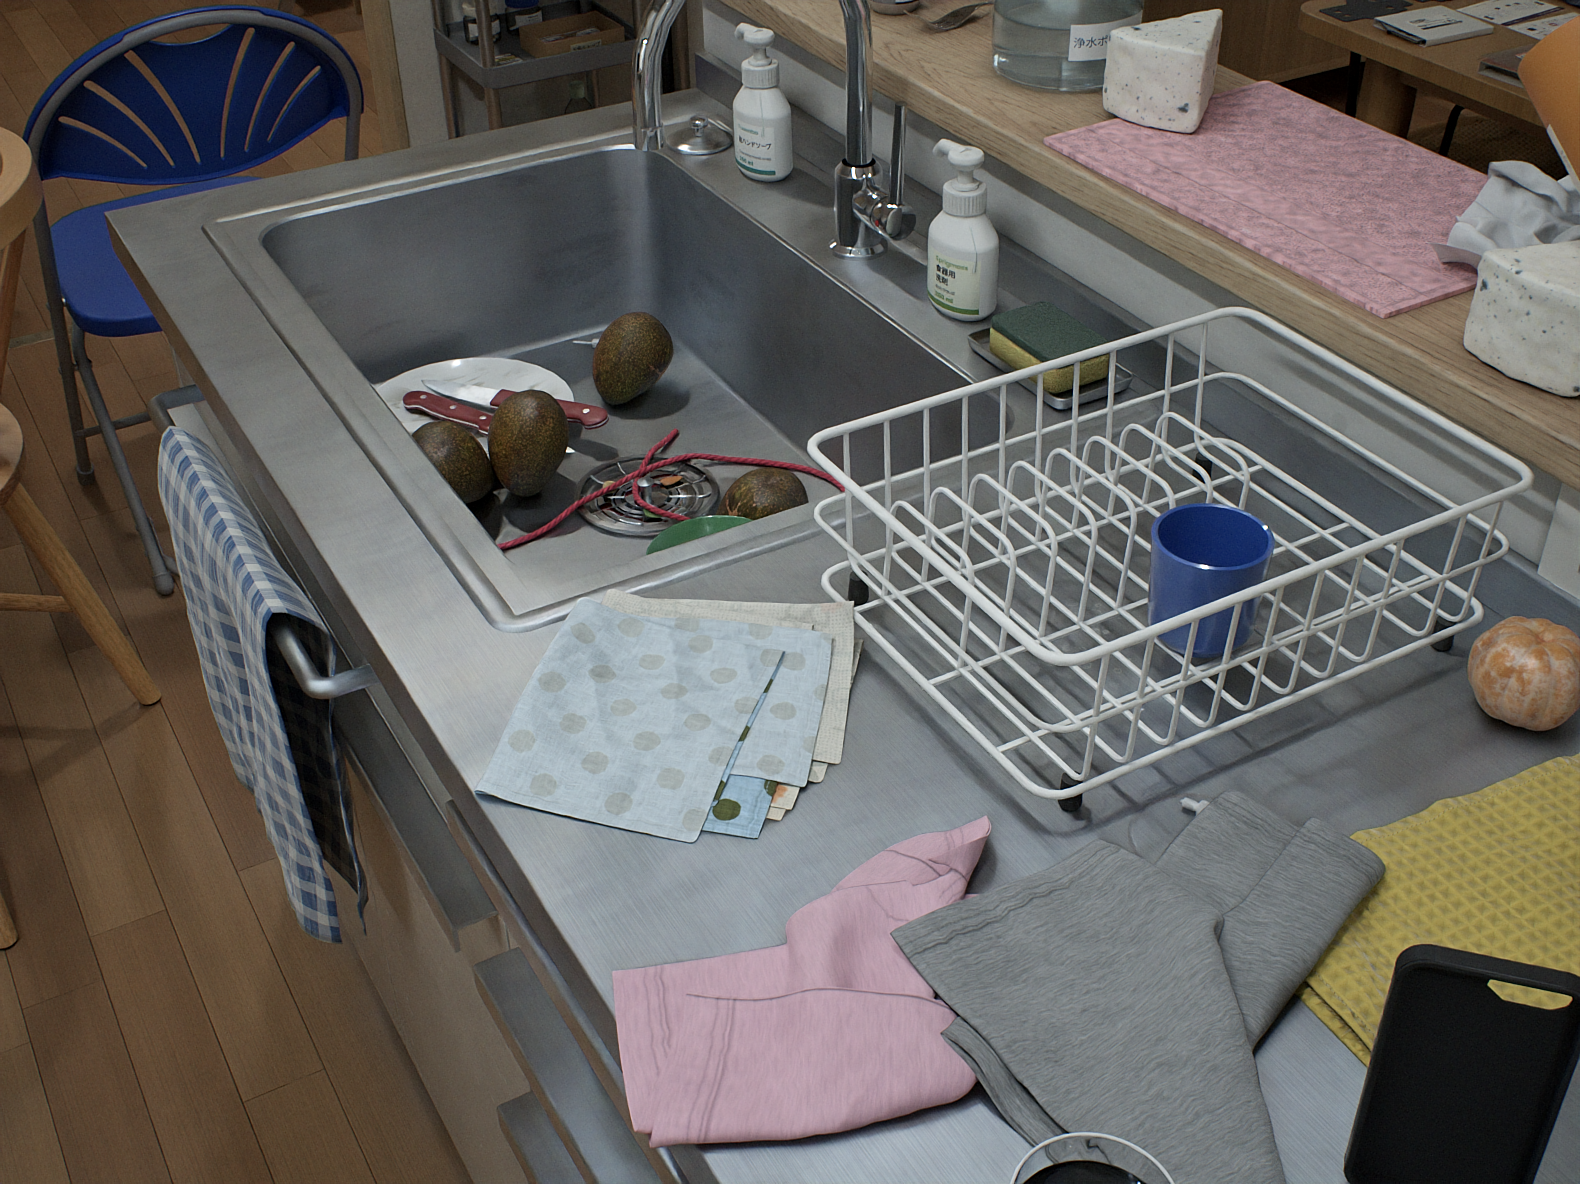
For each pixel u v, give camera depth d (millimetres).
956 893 934
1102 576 1197
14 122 4249
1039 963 904
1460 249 1190
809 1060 850
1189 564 1039
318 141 4122
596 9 3445
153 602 2649
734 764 1033
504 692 1105
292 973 2051
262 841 2230
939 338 1471
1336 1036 876
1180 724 1071
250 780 1656
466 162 1787
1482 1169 785
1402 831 987
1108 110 1456
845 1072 843
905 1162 821
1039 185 1477
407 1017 1763
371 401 1400
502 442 1591
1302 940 901
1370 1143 797
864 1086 837
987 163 1534
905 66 1571
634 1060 869
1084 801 1017
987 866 976
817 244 1622
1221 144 1405
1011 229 1532
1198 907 917
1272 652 1127
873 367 1544
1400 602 1168
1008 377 1166
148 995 2027
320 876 1478
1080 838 993
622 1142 1058
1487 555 1148
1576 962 906
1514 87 2286
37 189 1868
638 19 3254
